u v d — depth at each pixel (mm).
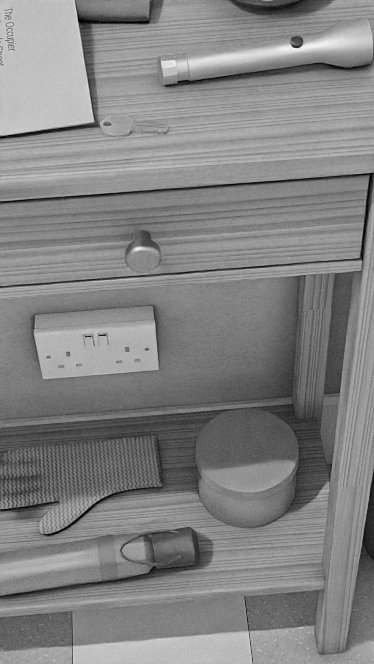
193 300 1370
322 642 1397
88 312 1366
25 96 848
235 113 840
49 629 1461
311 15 924
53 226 856
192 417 1469
